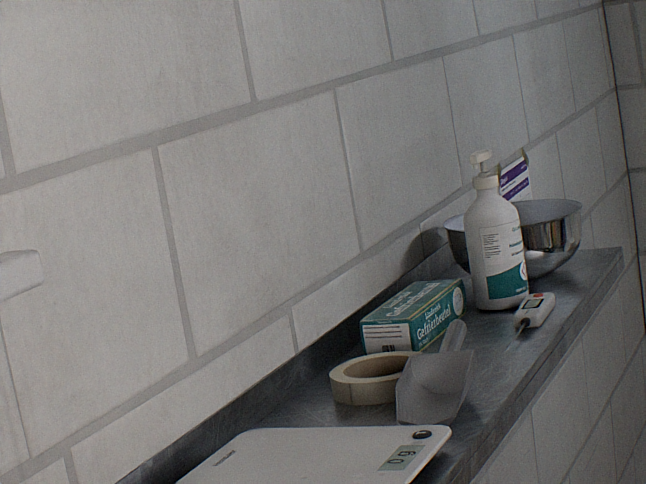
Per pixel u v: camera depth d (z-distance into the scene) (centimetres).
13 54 105.9
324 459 114.8
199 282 128.3
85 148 113.7
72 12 113.8
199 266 128.6
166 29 127.7
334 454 115.7
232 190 136.0
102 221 114.8
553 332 147.4
